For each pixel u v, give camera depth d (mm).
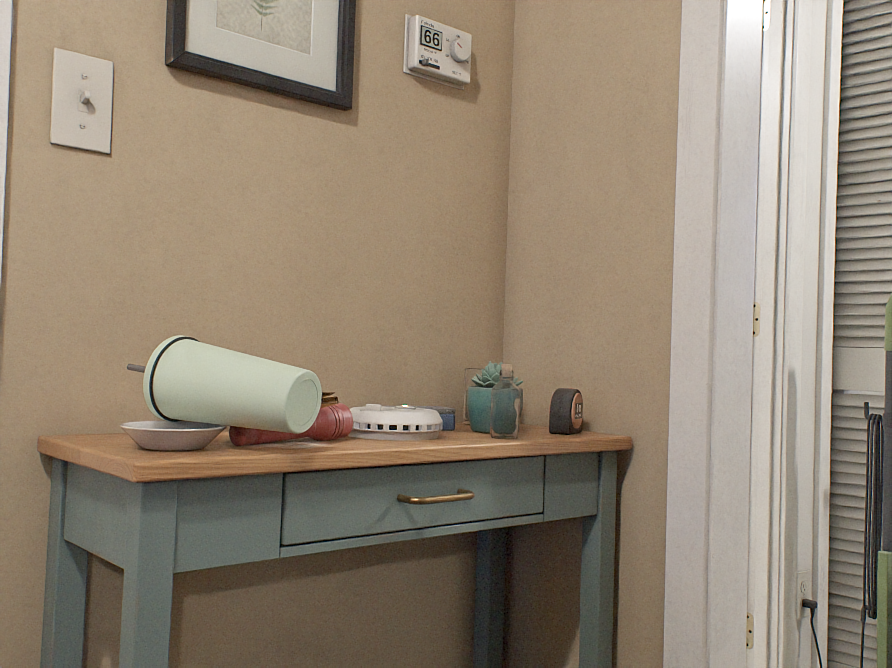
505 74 1563
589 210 1428
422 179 1440
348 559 1347
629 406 1352
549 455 1243
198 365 949
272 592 1262
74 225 1083
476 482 1149
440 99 1465
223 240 1211
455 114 1486
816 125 2295
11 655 1040
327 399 1050
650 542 1313
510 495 1190
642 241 1348
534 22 1540
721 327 1252
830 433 2323
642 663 1315
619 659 1346
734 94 1271
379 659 1386
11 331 1038
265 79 1229
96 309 1100
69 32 1080
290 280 1279
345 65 1319
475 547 1518
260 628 1250
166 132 1159
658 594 1299
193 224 1183
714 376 1244
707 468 1239
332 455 981
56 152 1070
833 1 2315
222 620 1212
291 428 917
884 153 2294
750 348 1302
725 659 1258
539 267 1504
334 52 1321
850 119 2370
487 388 1280
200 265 1189
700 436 1243
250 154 1237
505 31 1563
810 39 2239
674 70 1319
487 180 1535
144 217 1139
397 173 1406
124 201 1123
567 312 1453
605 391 1387
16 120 1041
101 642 1107
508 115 1568
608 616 1318
